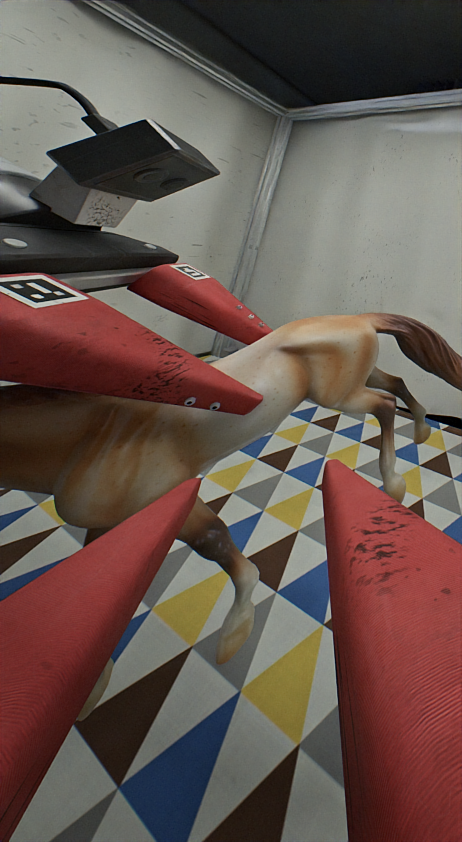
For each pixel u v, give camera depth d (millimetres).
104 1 466
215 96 678
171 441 109
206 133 669
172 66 592
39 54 442
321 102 1925
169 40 548
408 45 1318
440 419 1336
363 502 69
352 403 144
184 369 103
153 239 606
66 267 118
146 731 173
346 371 142
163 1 1153
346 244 703
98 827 144
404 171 695
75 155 118
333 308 680
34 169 460
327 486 81
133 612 51
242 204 778
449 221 624
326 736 178
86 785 154
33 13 431
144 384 96
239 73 1463
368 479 382
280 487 354
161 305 161
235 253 774
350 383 143
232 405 111
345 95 1805
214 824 147
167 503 68
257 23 1284
